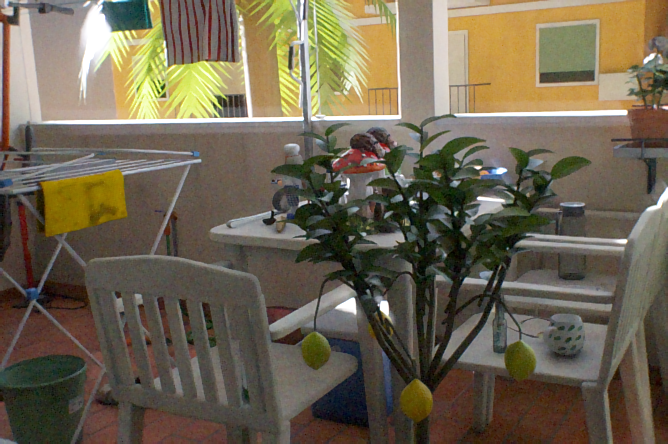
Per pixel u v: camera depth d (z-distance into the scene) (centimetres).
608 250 216.4
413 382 123.9
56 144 424.6
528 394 278.1
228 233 220.3
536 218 139.6
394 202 139.0
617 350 185.8
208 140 368.8
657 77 253.7
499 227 142.1
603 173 277.3
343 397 258.8
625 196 274.9
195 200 380.0
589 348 202.2
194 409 173.9
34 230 447.6
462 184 120.1
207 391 170.2
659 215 205.3
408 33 306.0
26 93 440.0
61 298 438.0
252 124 352.8
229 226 227.2
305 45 328.6
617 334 174.1
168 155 383.7
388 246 194.1
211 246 380.0
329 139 153.1
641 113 249.6
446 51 312.9
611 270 282.1
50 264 279.9
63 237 284.2
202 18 342.9
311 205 142.0
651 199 270.6
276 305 365.7
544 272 280.5
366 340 199.6
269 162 352.6
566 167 136.0
